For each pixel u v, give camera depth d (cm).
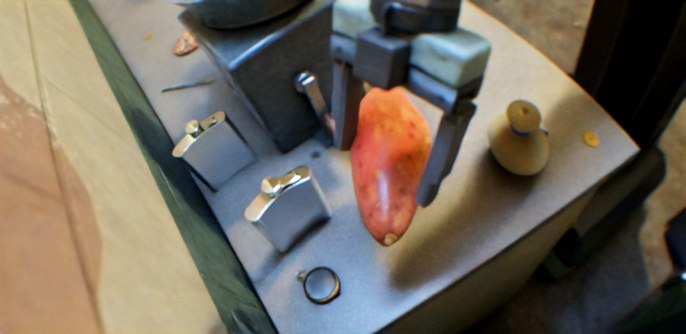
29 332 15.0
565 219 48.1
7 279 15.3
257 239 55.3
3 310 14.3
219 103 63.2
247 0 33.1
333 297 48.1
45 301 16.9
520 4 111.9
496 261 49.2
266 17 36.3
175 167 57.2
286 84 43.4
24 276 16.4
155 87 72.2
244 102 53.6
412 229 45.4
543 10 106.4
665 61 38.2
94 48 60.2
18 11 35.4
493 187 41.0
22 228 18.0
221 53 39.4
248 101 45.3
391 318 45.2
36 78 29.5
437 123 45.3
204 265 41.3
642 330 56.8
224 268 47.7
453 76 19.0
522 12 111.5
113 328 20.7
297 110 48.1
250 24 37.5
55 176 23.6
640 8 34.9
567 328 98.6
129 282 25.0
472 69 18.6
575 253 82.6
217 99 63.6
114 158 35.7
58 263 19.2
